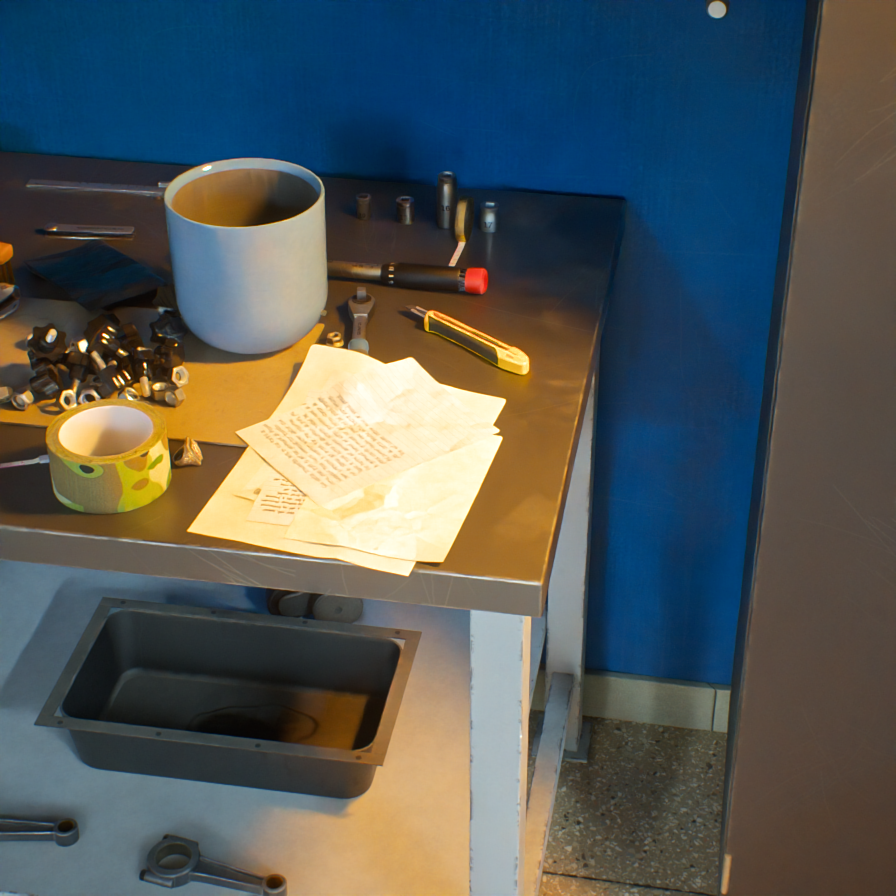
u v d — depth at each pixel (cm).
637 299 225.9
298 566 158.7
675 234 220.1
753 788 206.7
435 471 168.6
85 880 206.6
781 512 185.3
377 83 216.1
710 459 237.1
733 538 243.4
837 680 196.0
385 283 198.3
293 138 222.1
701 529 243.5
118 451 171.3
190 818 214.4
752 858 212.7
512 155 218.1
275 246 176.3
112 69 221.3
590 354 186.6
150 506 164.5
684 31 206.0
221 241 175.2
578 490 231.9
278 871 207.4
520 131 216.2
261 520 162.3
